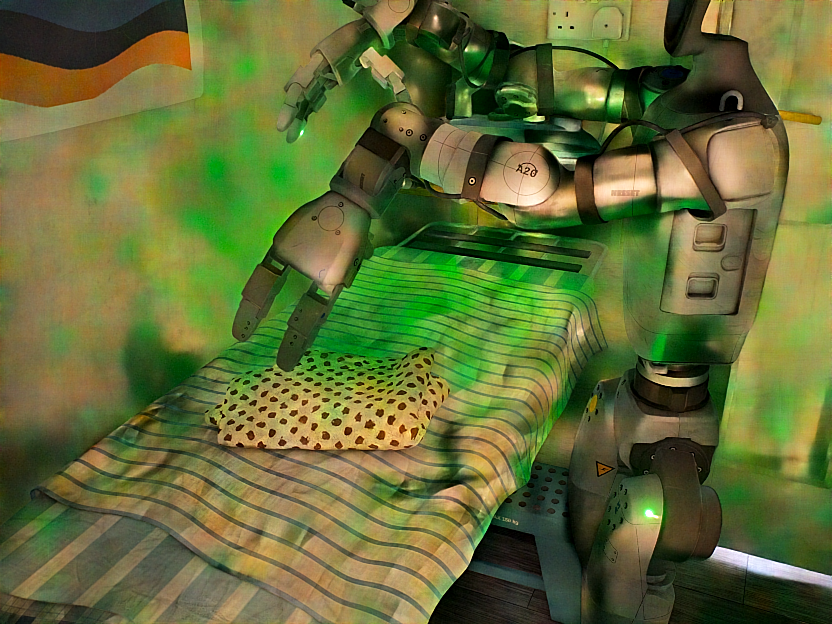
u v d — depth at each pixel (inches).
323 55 37.67
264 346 36.37
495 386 33.03
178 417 31.21
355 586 22.88
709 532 35.60
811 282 59.71
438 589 23.70
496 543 73.68
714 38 31.48
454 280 43.18
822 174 56.41
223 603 22.54
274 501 26.53
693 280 33.52
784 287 60.66
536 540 63.74
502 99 40.56
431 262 45.69
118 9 30.18
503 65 39.39
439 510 25.67
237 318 31.18
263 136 40.25
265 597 22.72
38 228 28.64
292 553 24.27
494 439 29.34
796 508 67.31
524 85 39.53
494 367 34.47
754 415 65.71
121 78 30.72
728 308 33.53
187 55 33.84
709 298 33.38
